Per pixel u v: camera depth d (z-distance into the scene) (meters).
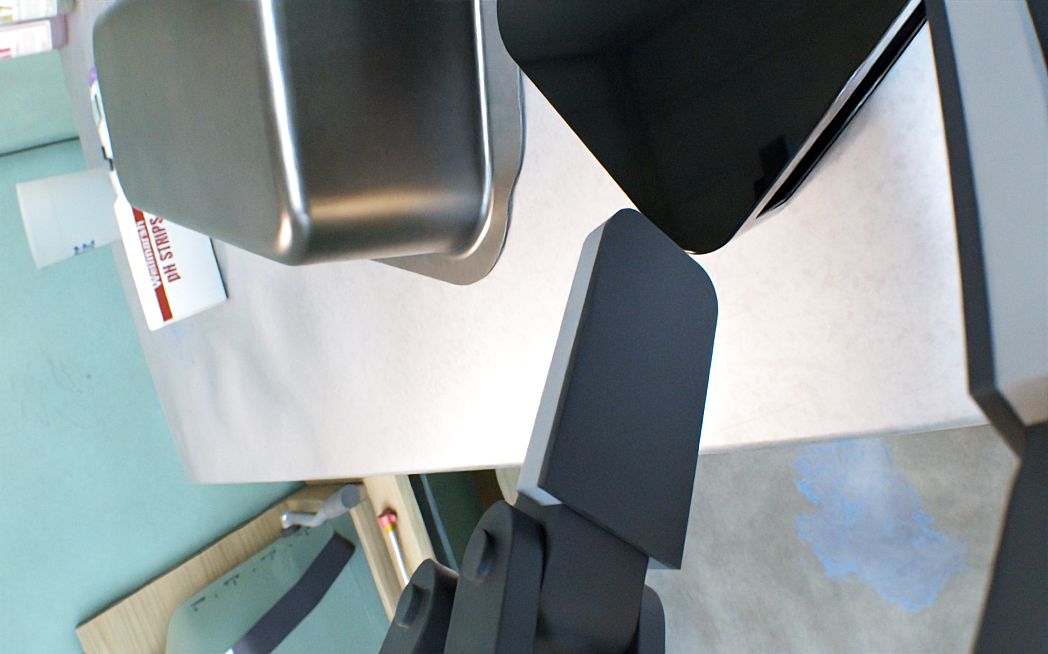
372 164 0.171
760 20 0.095
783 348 0.143
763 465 1.099
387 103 0.170
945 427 0.122
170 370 0.627
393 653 0.077
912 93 0.110
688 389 0.079
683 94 0.108
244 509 1.174
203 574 1.078
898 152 0.114
